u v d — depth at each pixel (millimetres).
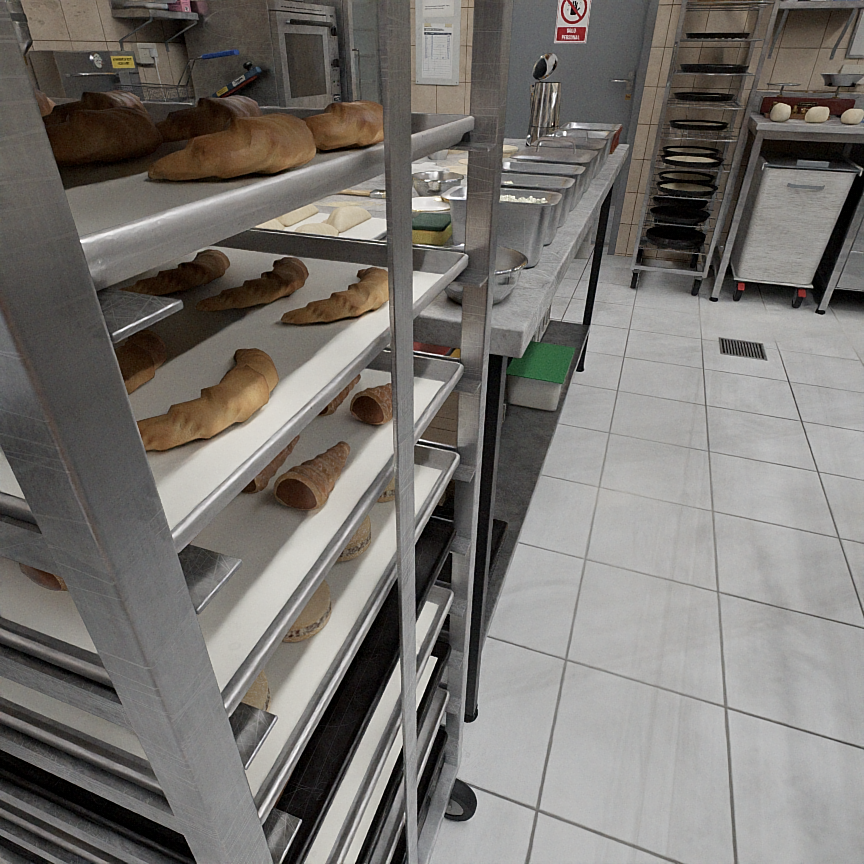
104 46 2720
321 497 412
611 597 1519
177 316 445
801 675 1333
